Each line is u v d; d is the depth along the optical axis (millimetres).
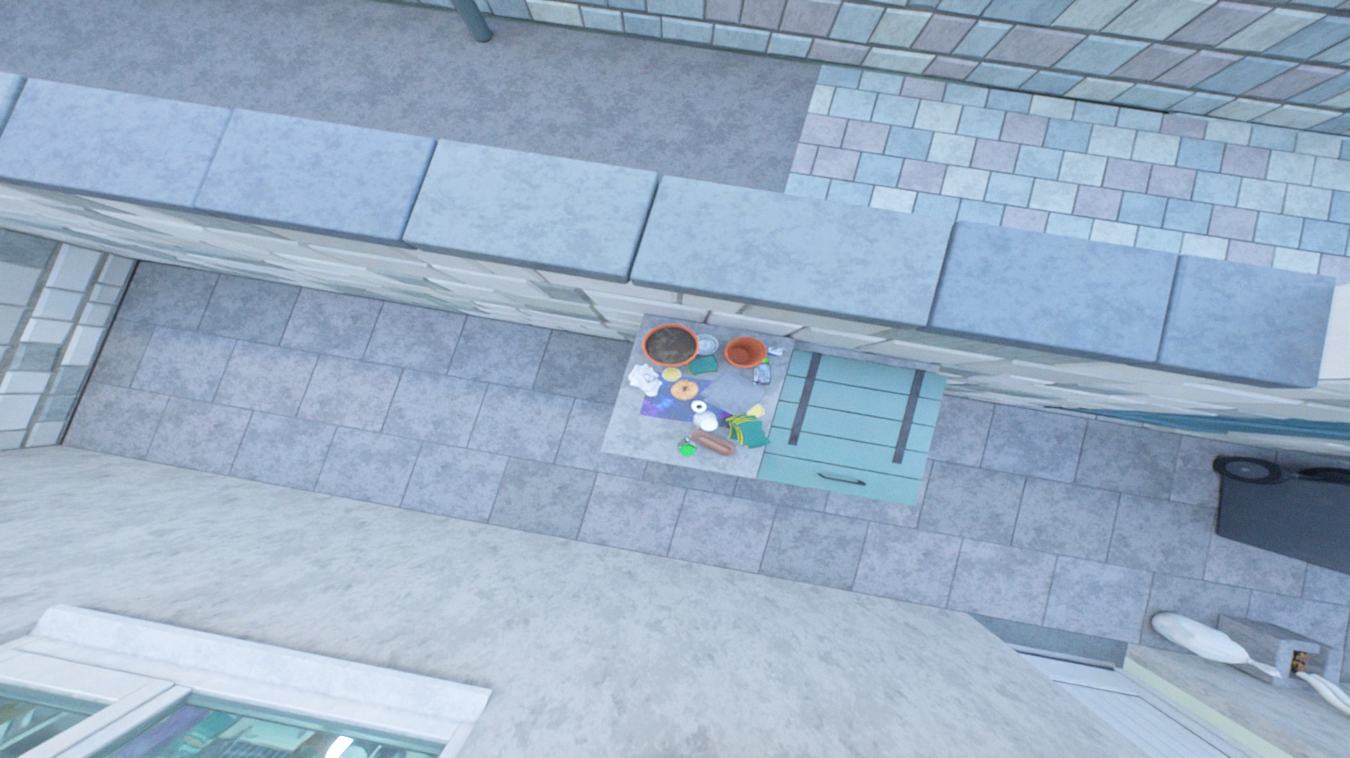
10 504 1250
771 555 1672
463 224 609
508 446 1731
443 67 1898
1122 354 578
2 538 1085
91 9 1958
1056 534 1658
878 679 1121
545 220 607
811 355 936
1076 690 1430
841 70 1850
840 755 850
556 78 1882
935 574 1653
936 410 920
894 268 597
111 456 1740
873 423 920
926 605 1649
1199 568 1637
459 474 1725
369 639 949
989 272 592
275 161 626
